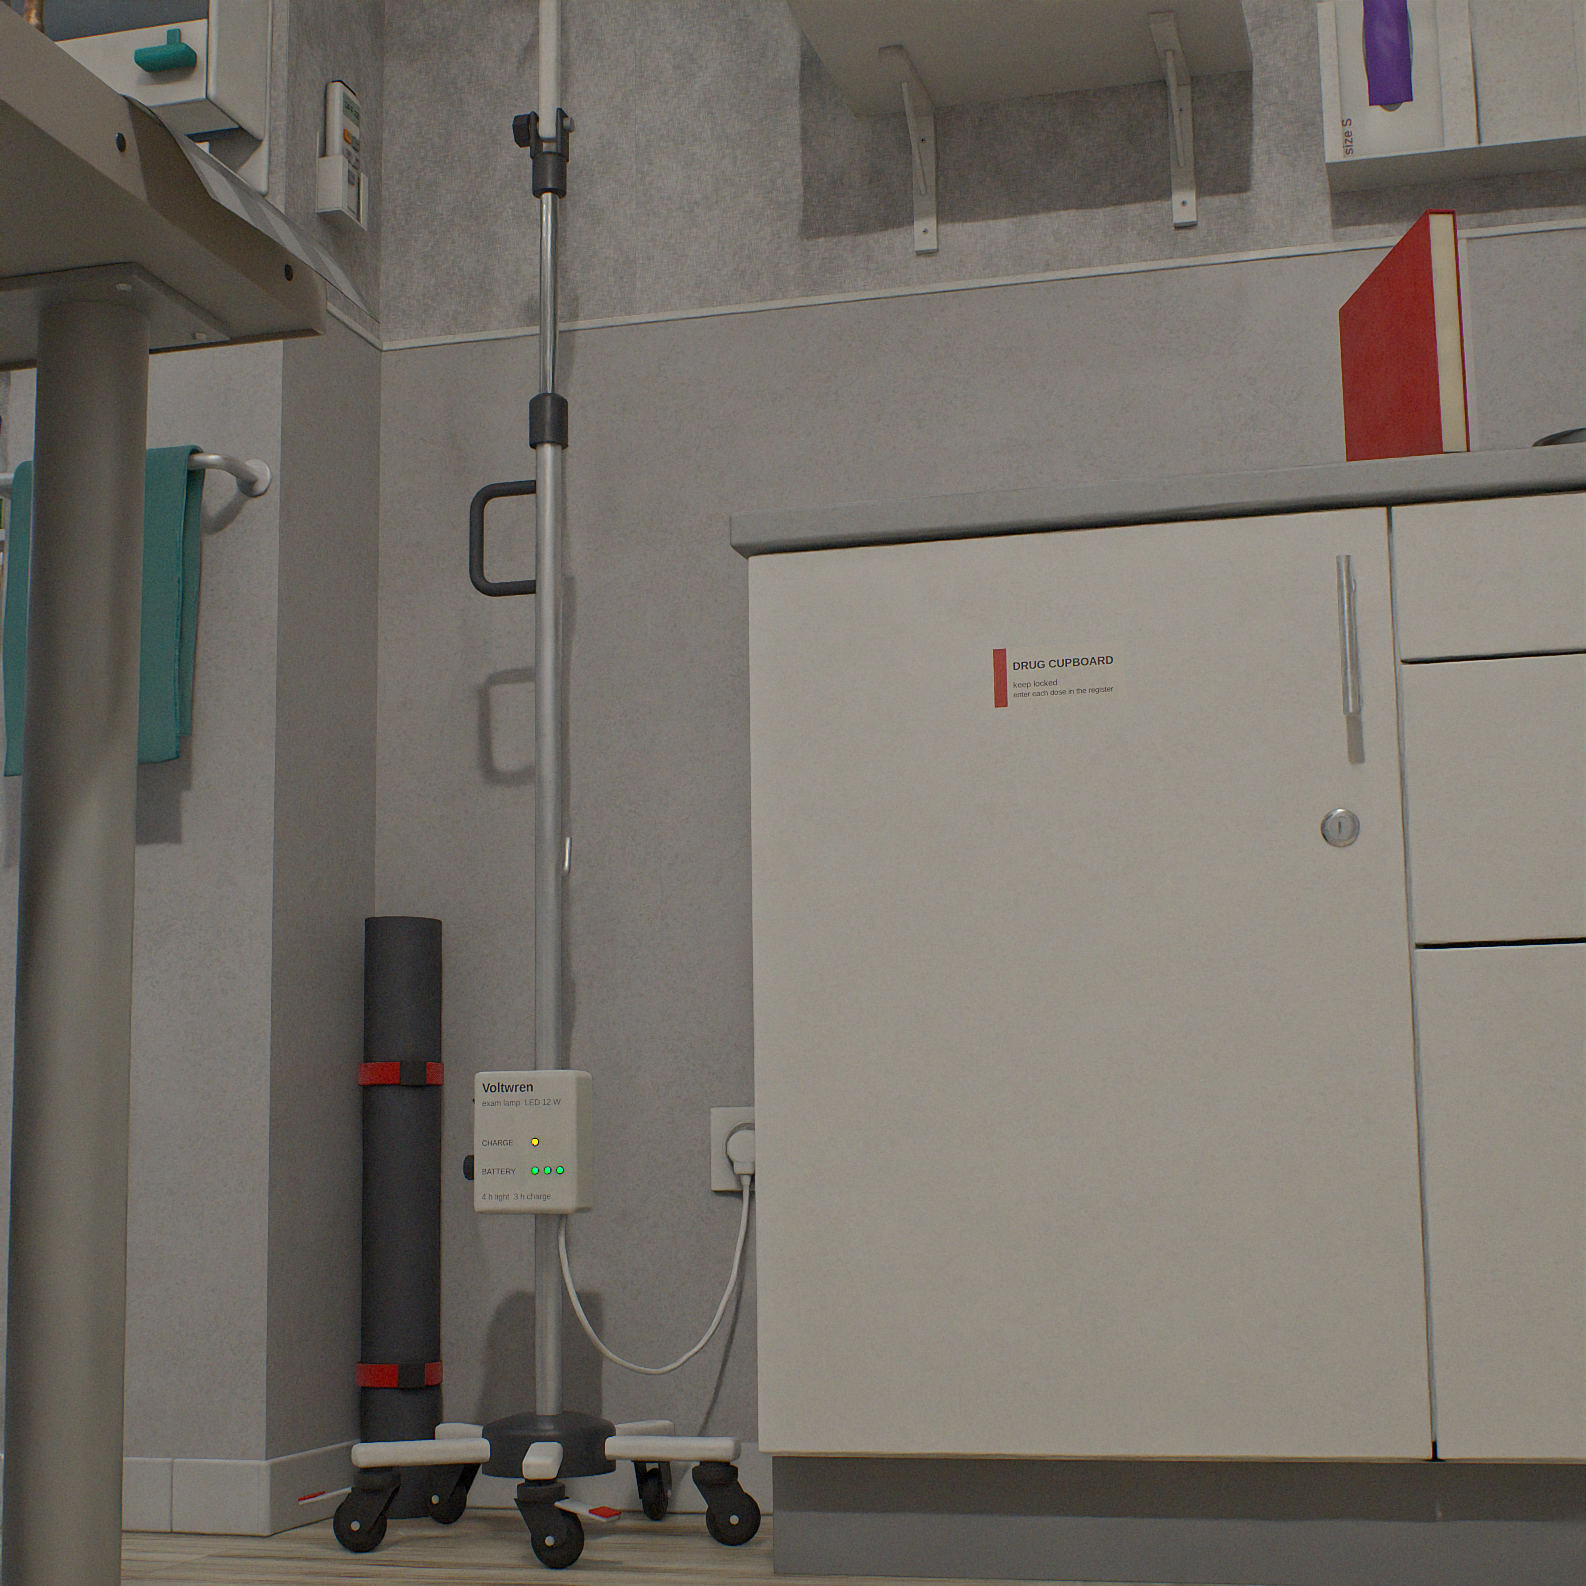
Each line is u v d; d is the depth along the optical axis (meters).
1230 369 2.549
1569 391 2.457
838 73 2.590
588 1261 2.592
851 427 2.645
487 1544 2.319
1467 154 2.455
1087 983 2.077
